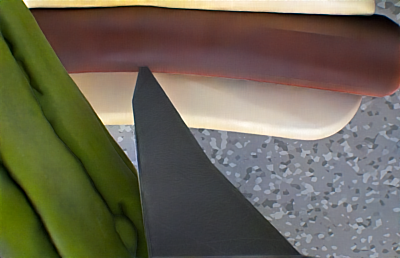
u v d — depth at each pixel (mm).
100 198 110
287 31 186
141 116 105
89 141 112
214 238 76
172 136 98
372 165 259
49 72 111
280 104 199
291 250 74
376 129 250
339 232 278
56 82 111
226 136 257
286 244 75
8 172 106
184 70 200
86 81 207
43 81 110
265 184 268
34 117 106
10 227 106
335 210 272
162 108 107
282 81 194
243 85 202
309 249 285
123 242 112
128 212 115
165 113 105
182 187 86
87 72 204
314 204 271
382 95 187
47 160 106
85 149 111
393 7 224
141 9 195
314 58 185
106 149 114
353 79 185
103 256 109
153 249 74
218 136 257
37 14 194
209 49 193
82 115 113
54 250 110
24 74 109
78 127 111
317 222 276
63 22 194
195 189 85
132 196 115
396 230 275
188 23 192
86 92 206
